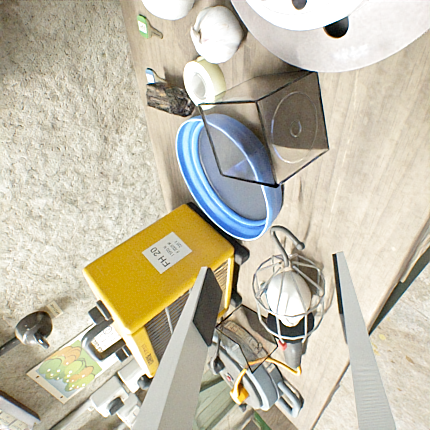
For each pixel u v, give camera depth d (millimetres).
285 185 397
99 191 610
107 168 597
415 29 200
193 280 495
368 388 100
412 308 1511
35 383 757
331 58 248
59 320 708
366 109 271
